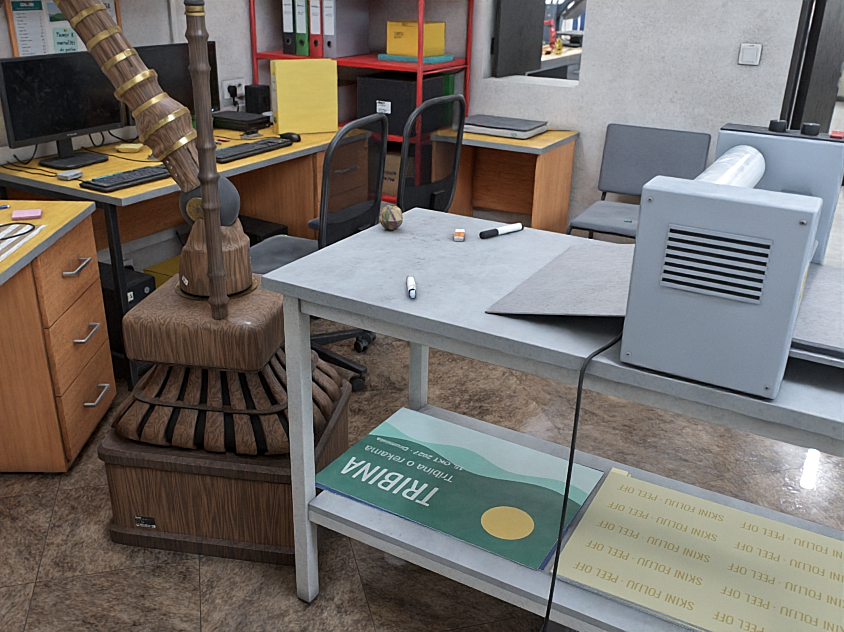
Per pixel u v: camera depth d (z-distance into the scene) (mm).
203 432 2047
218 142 3423
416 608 1986
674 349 1255
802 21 3232
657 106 3619
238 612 1960
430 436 2148
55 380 2345
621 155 3661
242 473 2021
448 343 1517
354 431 2736
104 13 1878
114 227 2704
